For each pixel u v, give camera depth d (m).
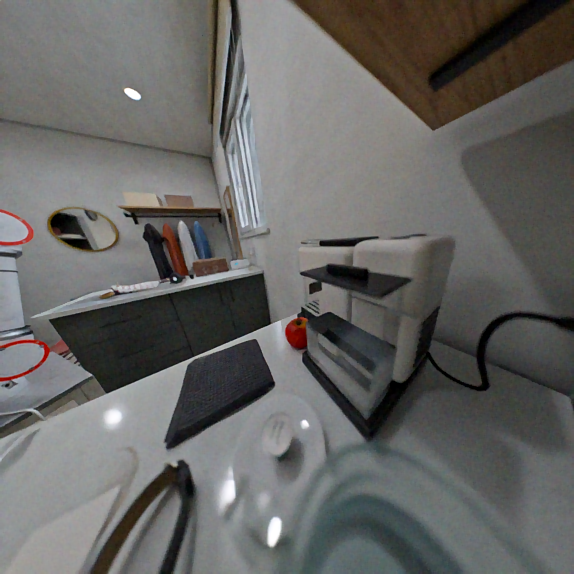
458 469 0.142
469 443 0.158
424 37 0.114
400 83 0.149
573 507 0.119
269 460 0.157
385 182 0.327
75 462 0.172
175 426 0.192
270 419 0.170
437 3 0.097
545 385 0.213
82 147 1.676
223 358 0.299
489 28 0.112
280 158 0.661
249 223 1.403
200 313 1.111
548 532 0.110
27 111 1.357
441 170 0.251
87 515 0.134
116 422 0.210
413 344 0.180
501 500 0.125
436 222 0.272
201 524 0.127
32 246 1.632
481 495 0.128
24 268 1.633
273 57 0.546
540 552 0.104
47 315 0.716
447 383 0.220
